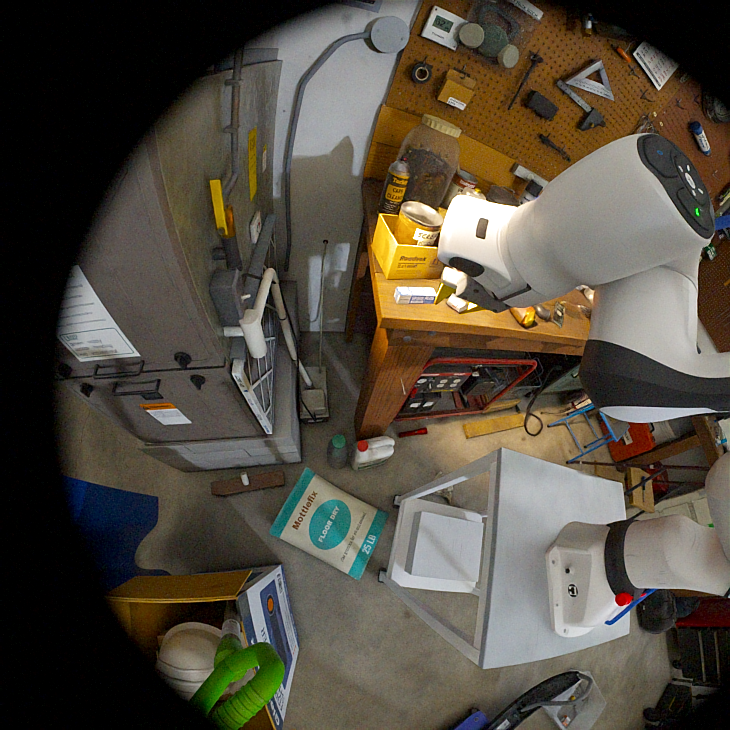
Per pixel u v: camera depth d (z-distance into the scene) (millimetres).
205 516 832
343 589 961
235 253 340
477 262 201
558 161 847
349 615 915
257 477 963
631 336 159
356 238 1027
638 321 157
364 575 1026
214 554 784
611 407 181
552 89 571
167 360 344
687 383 131
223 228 281
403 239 523
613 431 1526
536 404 2009
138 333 267
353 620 911
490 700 904
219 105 190
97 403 326
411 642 951
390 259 525
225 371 437
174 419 510
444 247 198
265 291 504
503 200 846
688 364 133
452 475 656
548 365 1681
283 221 837
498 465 470
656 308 149
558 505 477
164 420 496
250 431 713
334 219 912
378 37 365
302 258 1022
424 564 881
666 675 1283
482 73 518
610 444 2164
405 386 875
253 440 755
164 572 584
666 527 278
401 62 454
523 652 315
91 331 207
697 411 141
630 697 1099
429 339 666
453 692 880
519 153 804
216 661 176
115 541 445
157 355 323
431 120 538
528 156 838
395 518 1208
